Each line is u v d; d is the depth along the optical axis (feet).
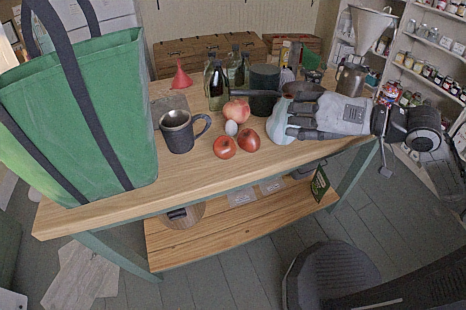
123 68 0.911
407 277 1.116
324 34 9.082
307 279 2.796
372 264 2.881
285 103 1.676
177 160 1.804
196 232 3.439
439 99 4.863
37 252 3.277
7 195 4.120
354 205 4.735
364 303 1.511
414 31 4.721
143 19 6.389
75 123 0.954
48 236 1.213
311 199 3.998
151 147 1.365
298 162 1.930
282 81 2.499
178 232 3.416
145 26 6.600
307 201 3.964
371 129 1.079
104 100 0.961
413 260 3.517
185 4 6.648
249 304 3.163
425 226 4.115
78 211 1.340
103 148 1.131
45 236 1.197
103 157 1.192
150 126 1.318
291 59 2.724
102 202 1.428
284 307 2.851
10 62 4.494
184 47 6.951
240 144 1.865
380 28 1.876
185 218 3.184
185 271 3.585
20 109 0.721
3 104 0.645
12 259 2.693
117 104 1.021
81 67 0.789
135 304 2.974
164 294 3.195
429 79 4.415
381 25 1.834
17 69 0.959
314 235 4.193
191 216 3.263
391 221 4.328
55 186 1.131
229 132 1.980
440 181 1.033
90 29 1.126
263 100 2.156
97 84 0.886
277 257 3.846
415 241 3.853
